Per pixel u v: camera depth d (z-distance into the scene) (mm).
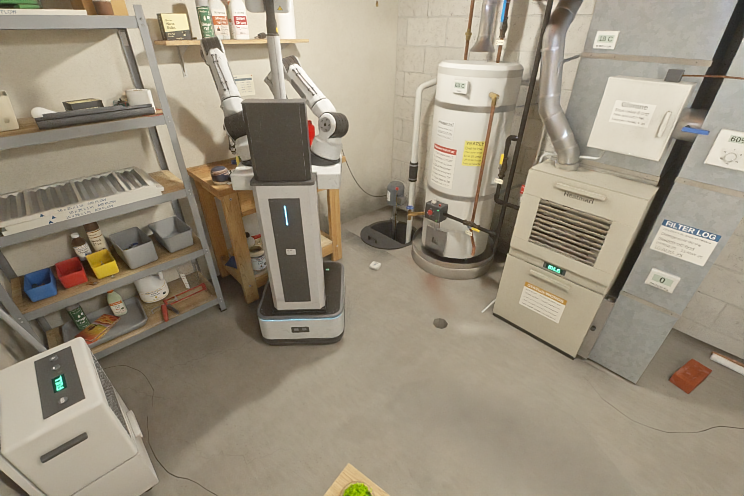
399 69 3041
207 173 2098
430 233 2633
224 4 1977
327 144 1670
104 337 1942
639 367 1799
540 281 1956
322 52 2523
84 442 1104
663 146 1416
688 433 1633
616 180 1643
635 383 1846
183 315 2128
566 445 1586
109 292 2001
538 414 1718
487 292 2525
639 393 1820
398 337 2145
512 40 2299
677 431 1642
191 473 1465
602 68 1583
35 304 1613
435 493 1416
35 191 1694
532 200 1818
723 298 1980
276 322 1921
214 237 2452
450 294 2501
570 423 1678
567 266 1810
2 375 1161
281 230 1659
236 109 1618
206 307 2220
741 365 1957
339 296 2061
